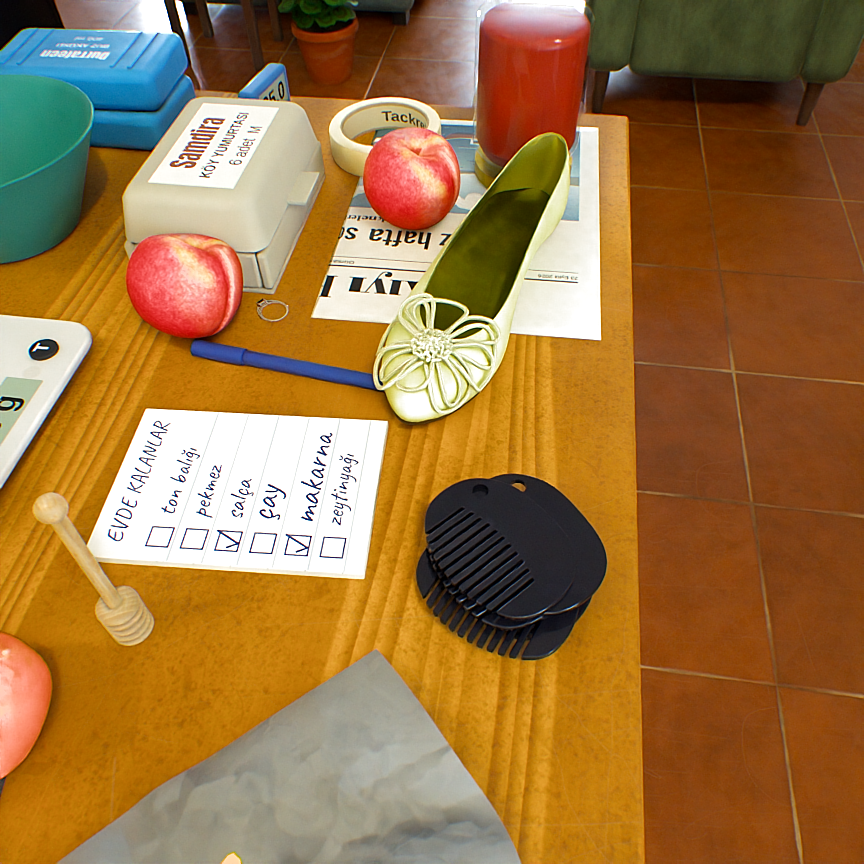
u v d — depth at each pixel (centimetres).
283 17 268.4
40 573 39.8
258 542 40.1
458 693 35.4
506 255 53.1
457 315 50.7
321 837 31.2
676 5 191.6
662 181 198.6
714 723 109.1
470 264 52.5
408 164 53.1
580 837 31.5
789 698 111.2
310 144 58.8
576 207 60.3
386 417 46.4
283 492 42.2
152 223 51.0
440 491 42.8
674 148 208.9
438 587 37.8
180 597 38.8
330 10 217.3
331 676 36.0
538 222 50.8
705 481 136.5
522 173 56.3
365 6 256.5
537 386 47.9
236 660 36.6
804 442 142.0
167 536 40.4
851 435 142.9
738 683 112.8
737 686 112.5
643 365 155.5
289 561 39.4
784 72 200.5
